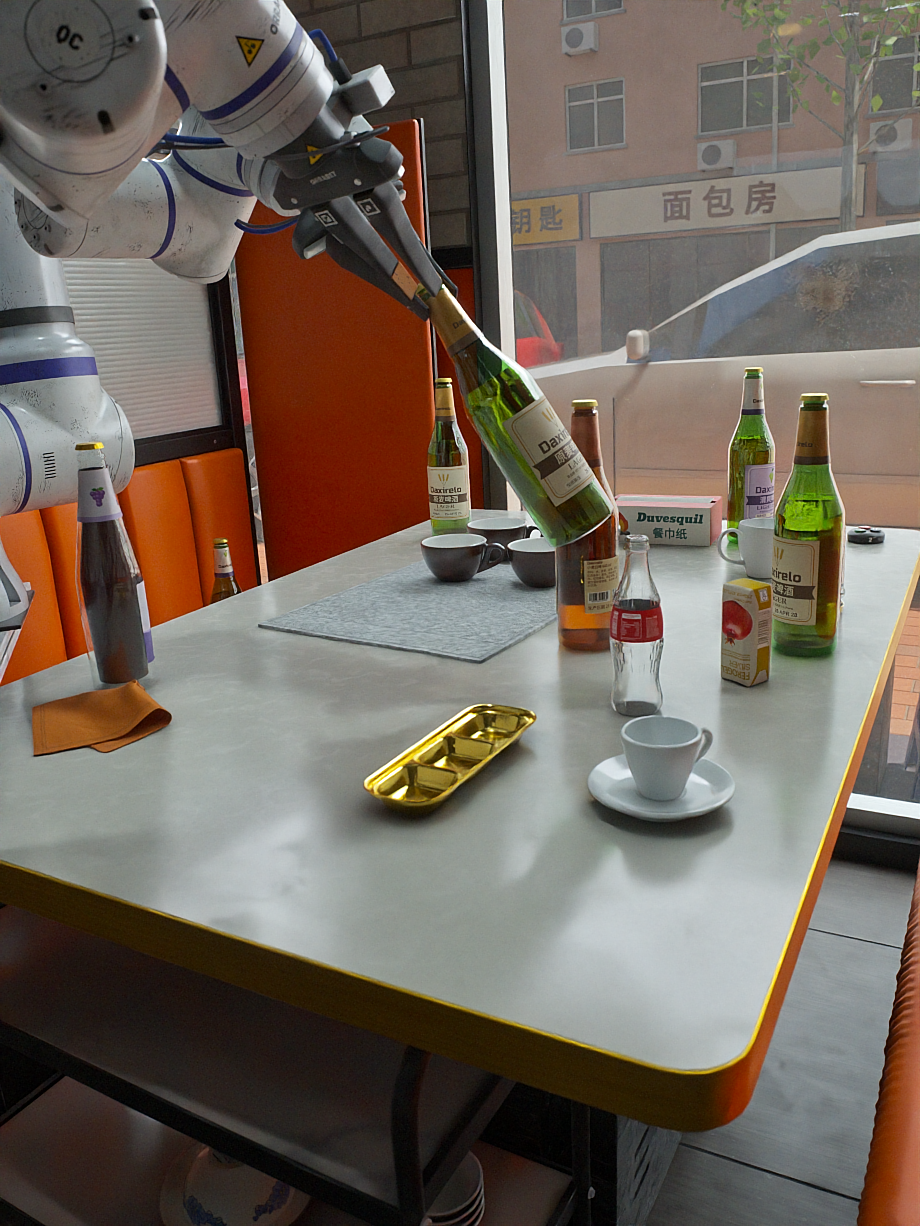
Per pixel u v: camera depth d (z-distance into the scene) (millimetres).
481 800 812
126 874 725
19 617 1300
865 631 1177
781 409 3860
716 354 3970
